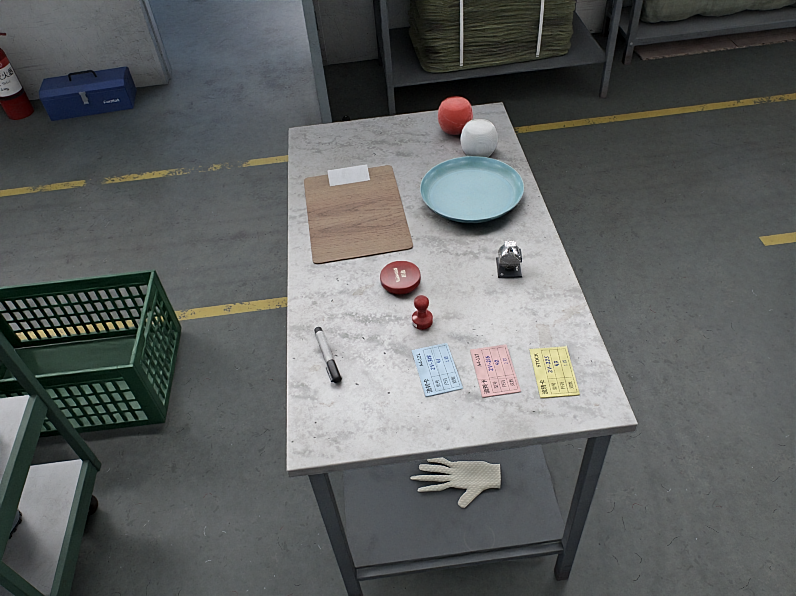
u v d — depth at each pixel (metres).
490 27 2.977
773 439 1.921
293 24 4.034
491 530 1.598
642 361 2.142
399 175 1.666
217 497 1.919
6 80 3.339
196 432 2.076
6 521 1.371
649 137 2.979
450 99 1.761
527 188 1.595
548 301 1.342
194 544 1.827
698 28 3.351
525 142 3.020
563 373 1.216
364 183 1.649
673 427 1.971
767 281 2.340
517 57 3.101
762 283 2.336
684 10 3.311
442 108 1.737
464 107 1.726
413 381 1.229
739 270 2.386
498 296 1.361
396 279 1.385
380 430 1.162
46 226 2.843
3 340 1.436
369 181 1.653
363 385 1.231
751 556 1.701
